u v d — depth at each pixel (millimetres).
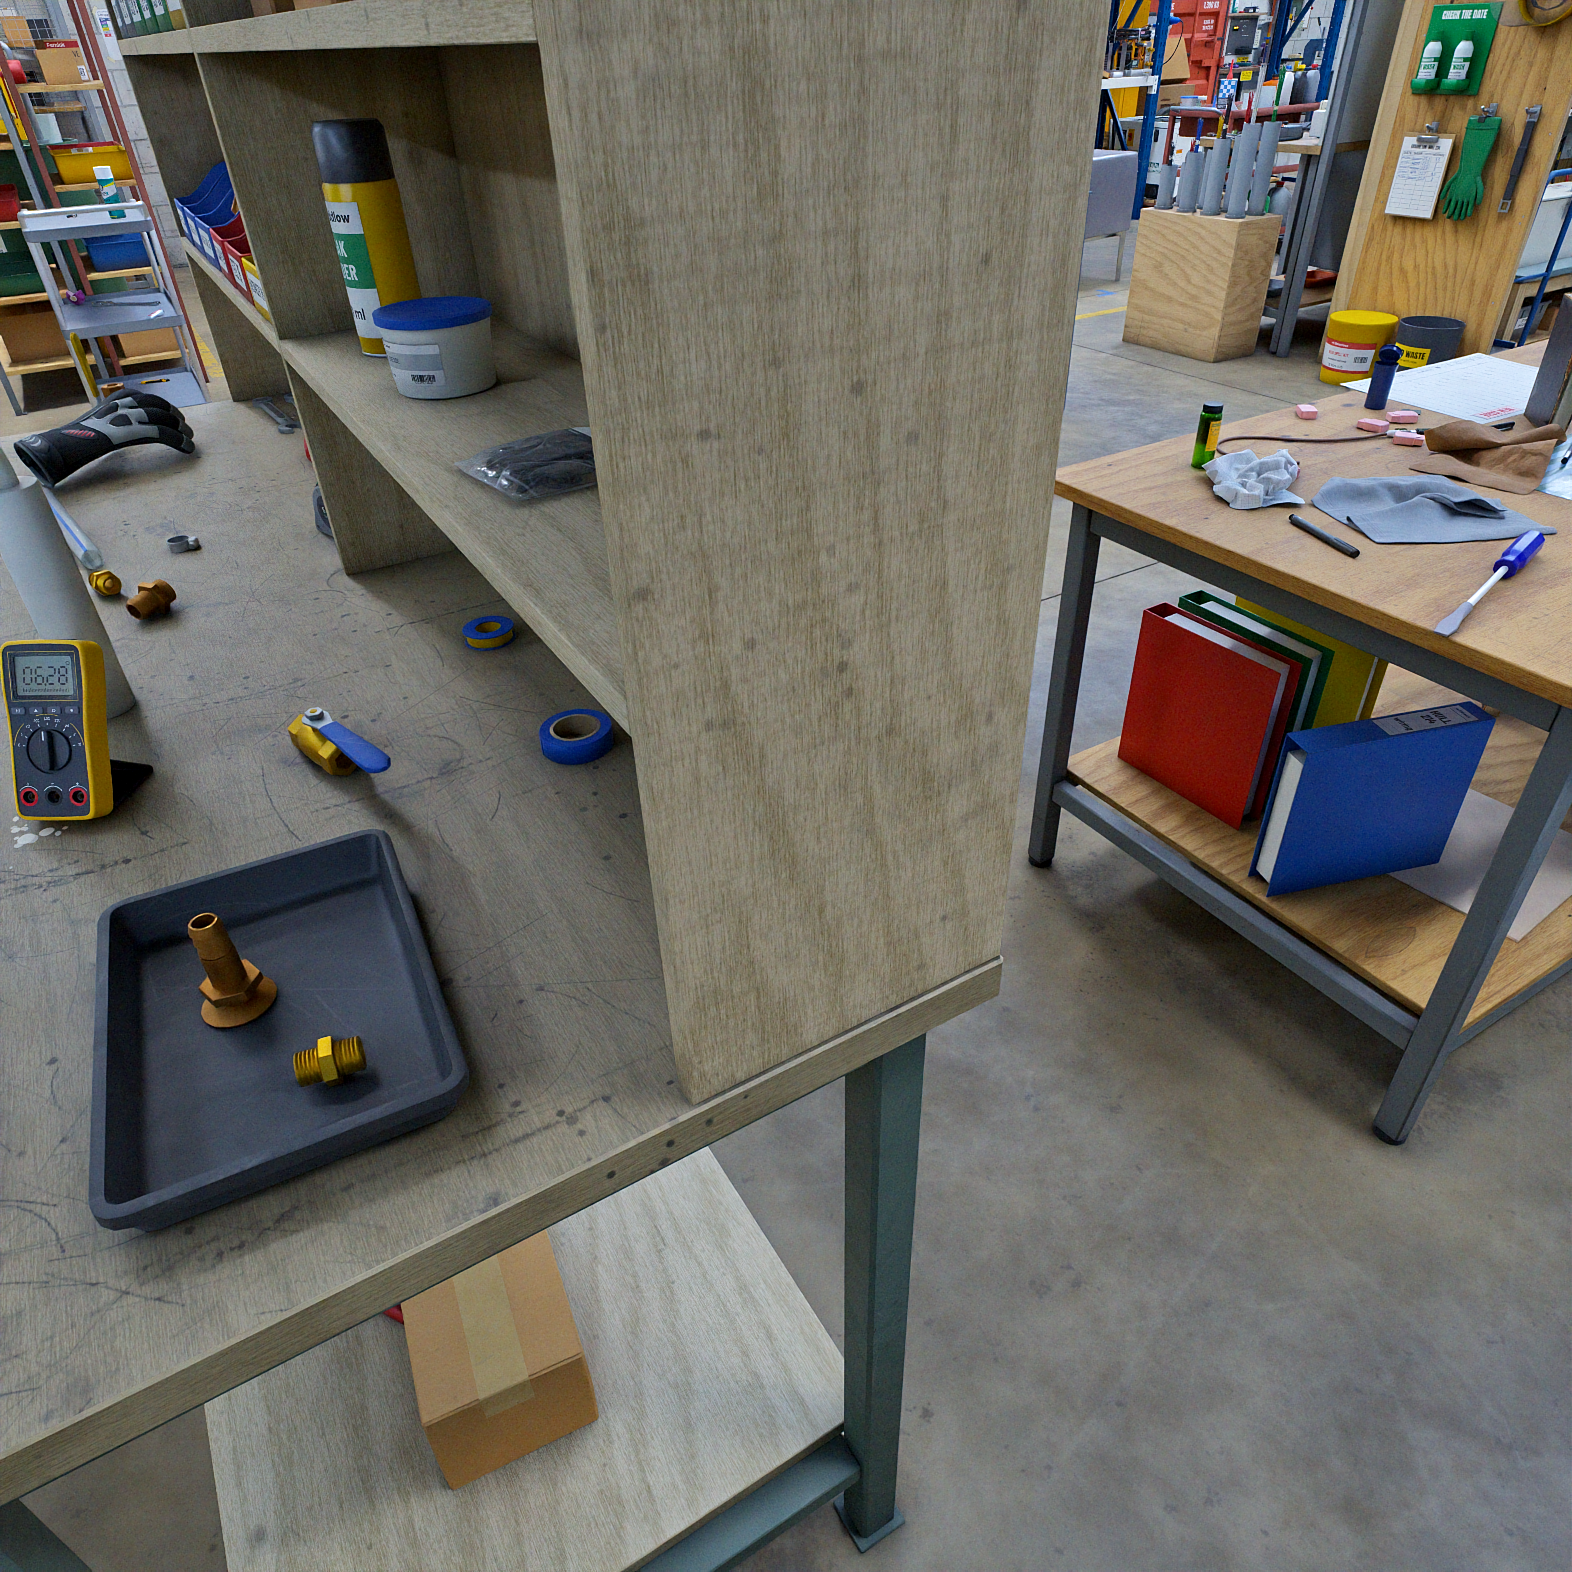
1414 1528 1208
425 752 930
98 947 688
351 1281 535
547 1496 1082
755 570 455
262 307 1164
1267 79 9736
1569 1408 1305
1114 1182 1578
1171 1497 1240
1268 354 5345
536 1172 582
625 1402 1154
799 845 553
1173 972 1920
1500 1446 1273
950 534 503
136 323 4330
